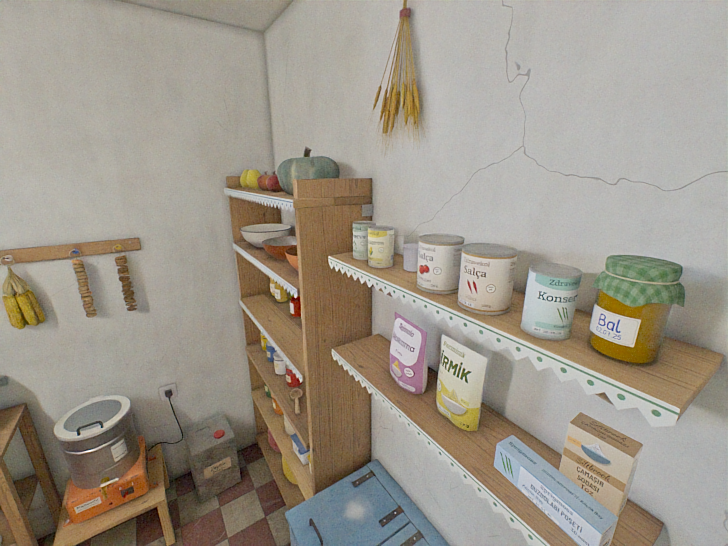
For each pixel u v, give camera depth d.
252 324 2.029
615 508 0.577
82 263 1.546
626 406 0.420
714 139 0.460
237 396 2.152
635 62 0.517
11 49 1.272
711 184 0.470
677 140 0.492
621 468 0.558
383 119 1.045
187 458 2.062
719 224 0.470
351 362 1.073
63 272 1.516
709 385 0.506
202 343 1.945
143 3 1.426
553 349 0.499
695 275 0.499
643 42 0.505
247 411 2.219
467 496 1.005
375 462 1.429
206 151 1.720
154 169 1.614
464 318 0.623
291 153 1.694
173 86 1.578
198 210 1.765
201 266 1.840
